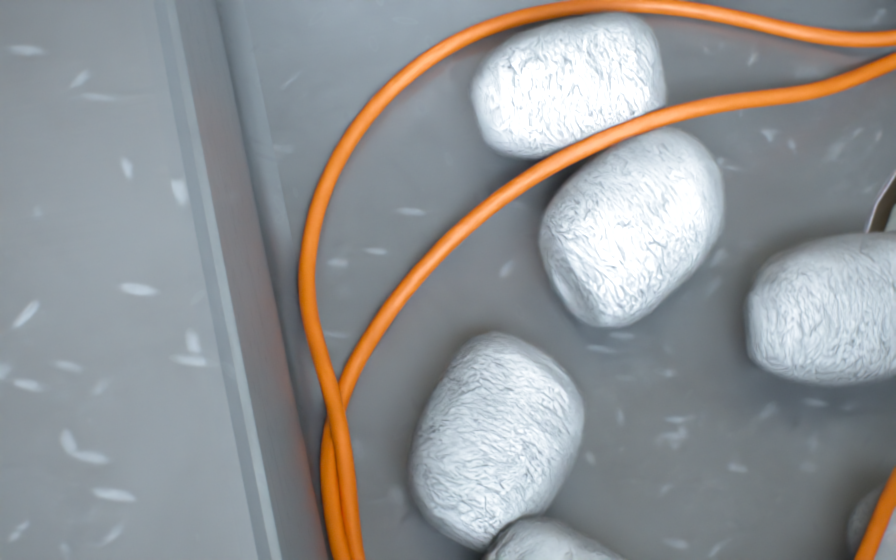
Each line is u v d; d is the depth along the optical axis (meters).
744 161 0.518
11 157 0.308
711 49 0.531
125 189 0.307
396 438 0.487
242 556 0.285
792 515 0.482
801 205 0.514
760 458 0.488
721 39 0.532
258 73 0.525
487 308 0.501
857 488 0.485
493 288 0.503
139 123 0.311
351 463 0.478
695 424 0.491
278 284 0.498
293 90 0.523
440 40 0.530
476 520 0.456
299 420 0.482
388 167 0.515
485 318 0.500
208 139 0.338
